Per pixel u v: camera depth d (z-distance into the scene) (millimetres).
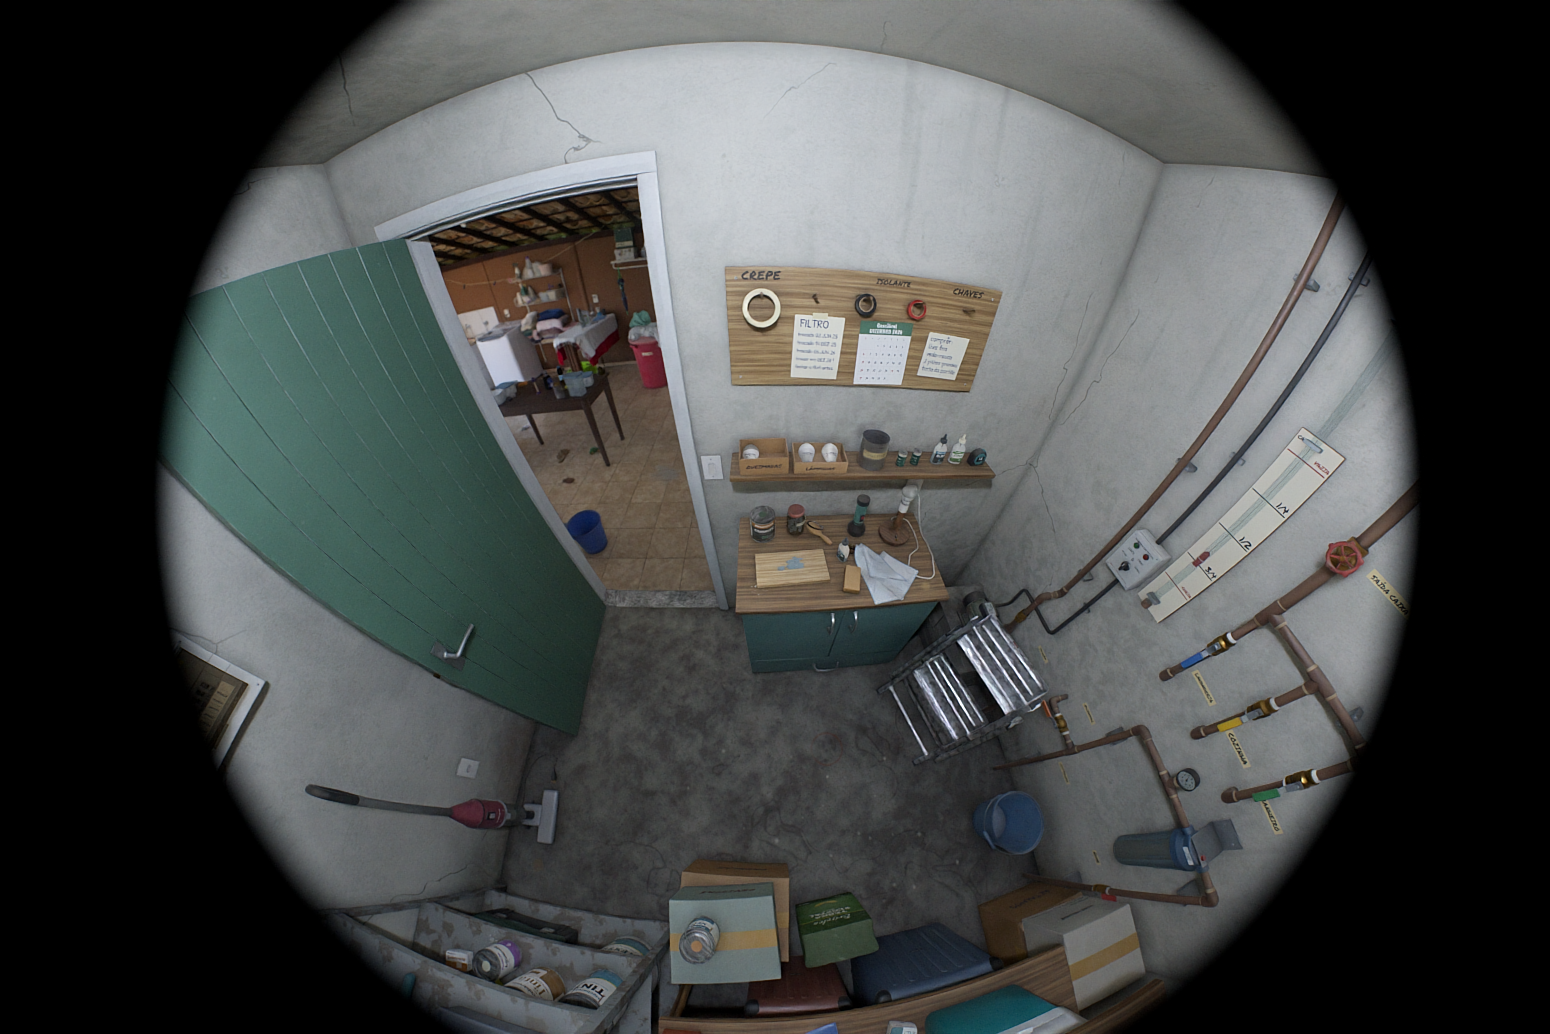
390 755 632
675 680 1702
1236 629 483
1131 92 316
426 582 738
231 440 246
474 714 1044
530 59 358
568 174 575
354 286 463
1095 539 1019
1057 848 909
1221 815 401
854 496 1442
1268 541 449
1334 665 262
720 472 1292
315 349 400
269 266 319
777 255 790
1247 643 472
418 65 239
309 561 405
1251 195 337
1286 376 383
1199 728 518
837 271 813
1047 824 1003
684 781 1326
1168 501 736
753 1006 489
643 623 1945
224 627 270
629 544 2402
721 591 1891
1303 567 363
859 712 1608
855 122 567
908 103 530
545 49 342
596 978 457
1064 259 771
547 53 356
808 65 476
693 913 669
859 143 601
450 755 867
